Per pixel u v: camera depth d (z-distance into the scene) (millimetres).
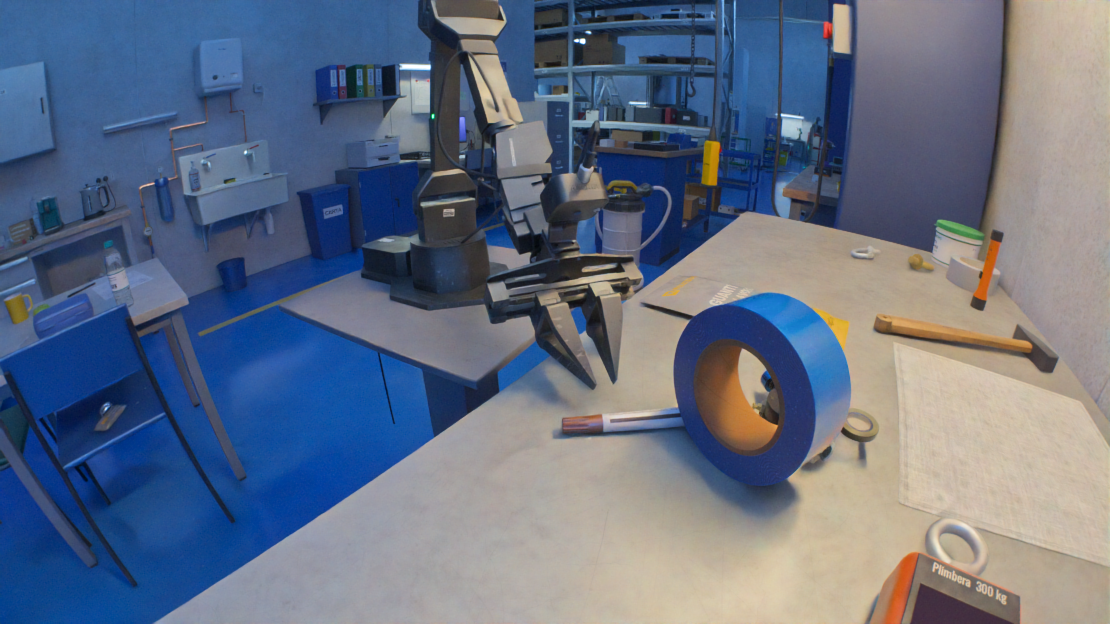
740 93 10558
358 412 1790
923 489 262
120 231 2353
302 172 3616
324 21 3261
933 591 148
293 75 3225
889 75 896
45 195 1770
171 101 2416
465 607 215
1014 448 276
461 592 224
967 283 668
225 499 1253
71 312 820
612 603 218
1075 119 427
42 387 640
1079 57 383
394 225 4154
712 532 261
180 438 1026
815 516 261
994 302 616
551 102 4882
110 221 1925
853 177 1068
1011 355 434
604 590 227
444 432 359
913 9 775
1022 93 646
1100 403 323
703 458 328
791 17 14613
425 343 554
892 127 947
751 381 424
